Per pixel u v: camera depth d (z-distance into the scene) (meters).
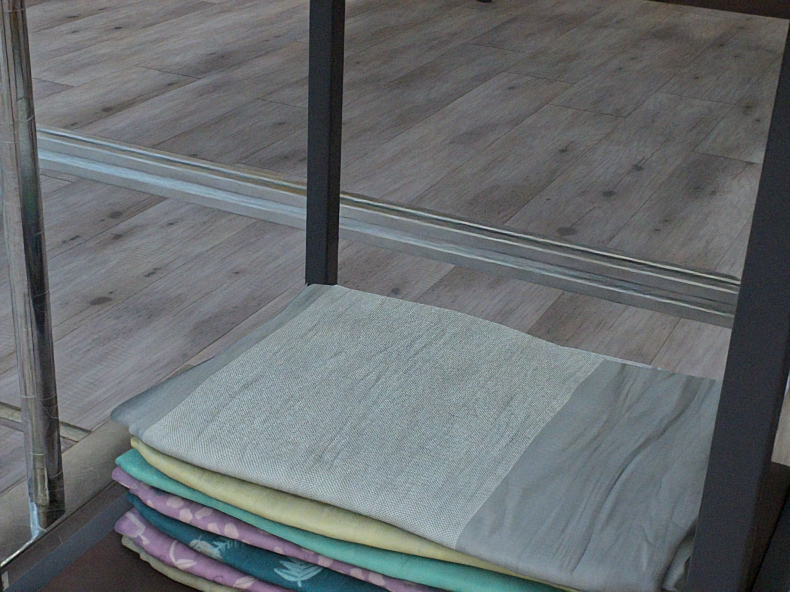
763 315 0.445
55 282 1.590
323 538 0.698
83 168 1.403
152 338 1.469
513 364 0.826
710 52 2.757
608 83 2.508
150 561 0.771
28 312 0.886
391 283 1.632
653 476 0.714
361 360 0.819
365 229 1.279
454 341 0.851
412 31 2.811
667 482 0.709
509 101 2.372
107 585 0.760
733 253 1.770
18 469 1.220
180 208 1.827
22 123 0.829
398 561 0.682
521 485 0.699
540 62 2.627
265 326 0.860
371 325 0.865
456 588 0.671
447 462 0.717
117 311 1.527
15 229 0.859
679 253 1.761
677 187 1.997
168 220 1.785
